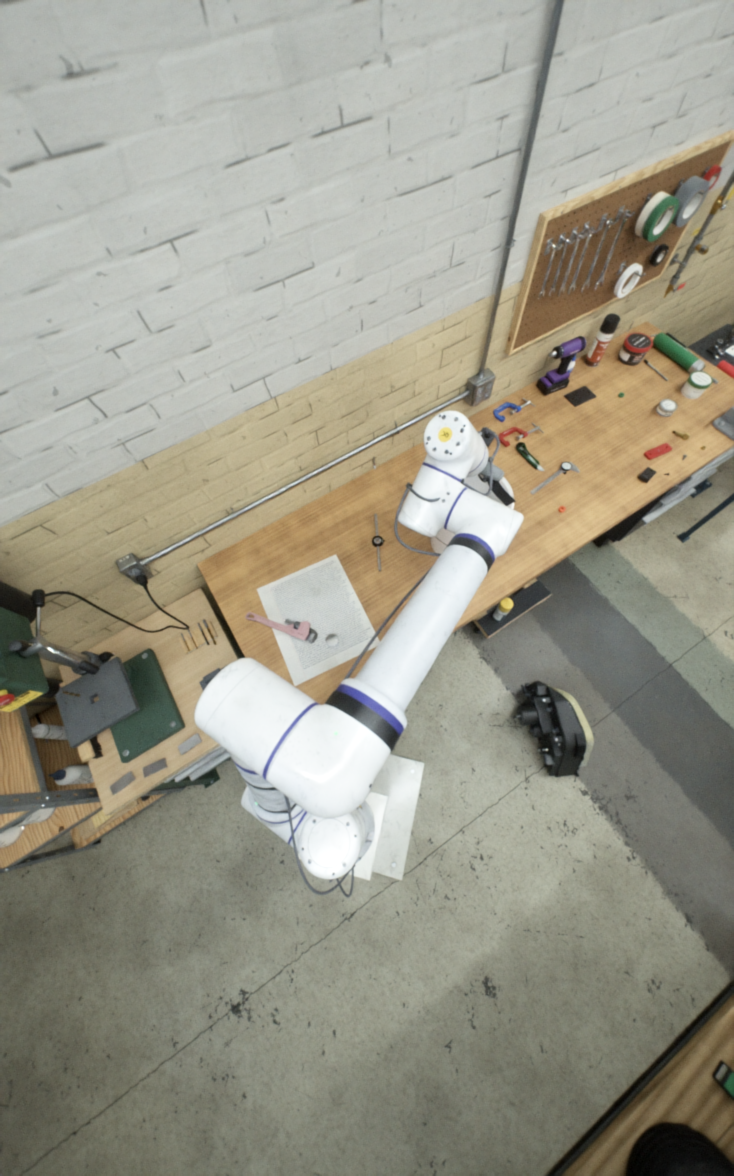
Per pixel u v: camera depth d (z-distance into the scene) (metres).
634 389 1.794
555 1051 1.592
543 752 1.940
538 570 1.453
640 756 2.007
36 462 0.937
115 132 0.630
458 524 0.840
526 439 1.701
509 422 1.743
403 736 2.086
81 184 0.652
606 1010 1.634
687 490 1.978
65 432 0.922
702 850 1.840
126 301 0.800
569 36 0.870
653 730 2.053
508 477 1.625
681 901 1.768
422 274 1.114
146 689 1.446
